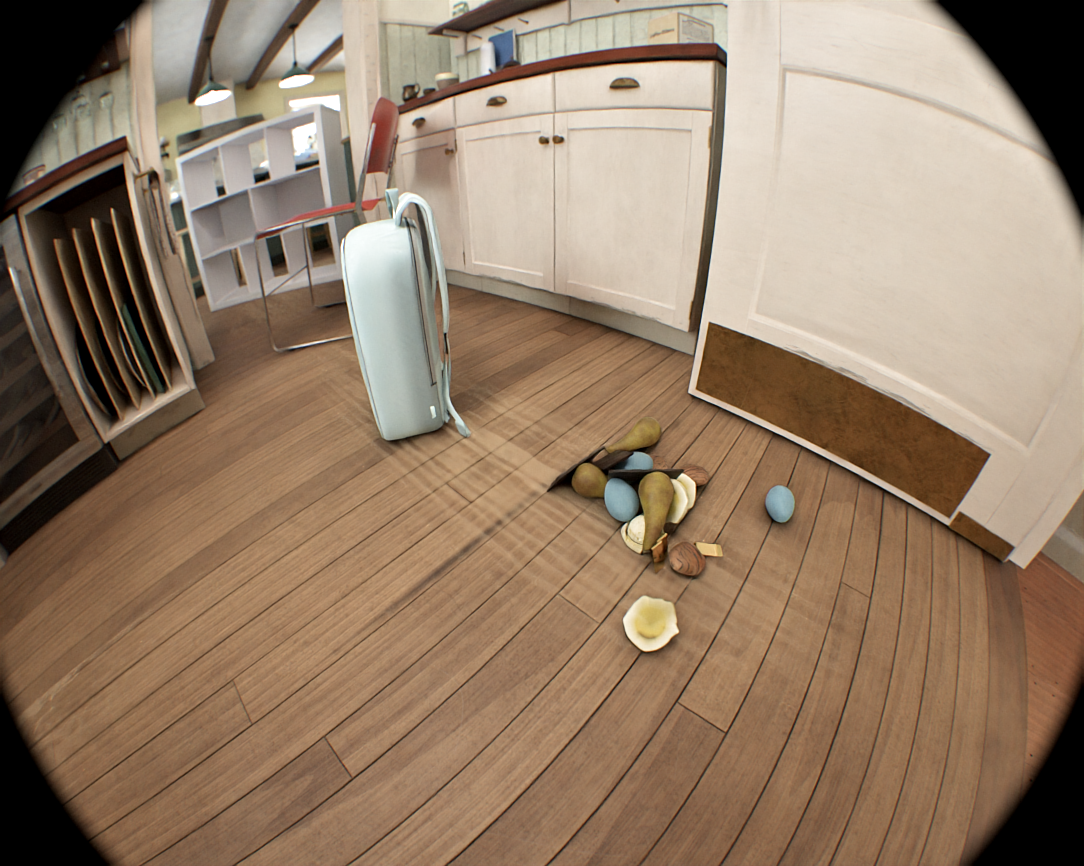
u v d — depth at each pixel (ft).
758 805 1.088
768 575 1.975
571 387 3.536
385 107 3.391
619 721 1.459
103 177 1.853
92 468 2.467
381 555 2.155
